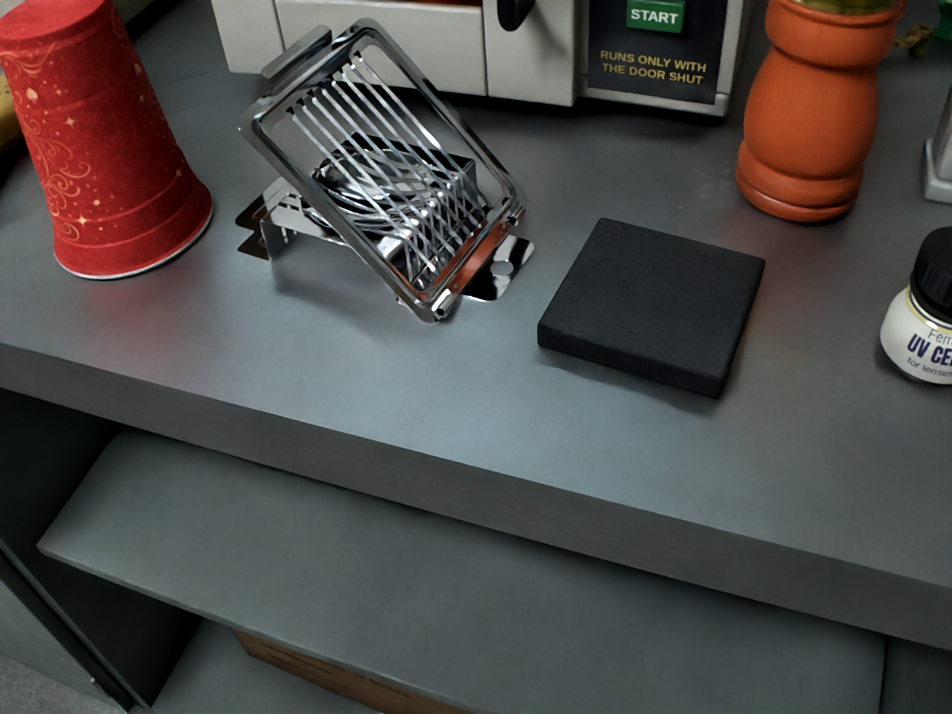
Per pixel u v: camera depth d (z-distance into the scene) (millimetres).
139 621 982
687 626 666
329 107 451
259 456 344
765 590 280
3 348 363
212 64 502
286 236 381
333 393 319
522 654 668
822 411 289
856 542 255
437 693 656
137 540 777
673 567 290
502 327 331
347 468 324
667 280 321
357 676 944
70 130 330
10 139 447
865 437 280
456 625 691
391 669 672
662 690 636
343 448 314
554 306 318
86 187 348
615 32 378
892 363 295
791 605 280
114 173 348
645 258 330
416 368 322
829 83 306
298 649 701
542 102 408
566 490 281
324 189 386
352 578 729
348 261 366
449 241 366
